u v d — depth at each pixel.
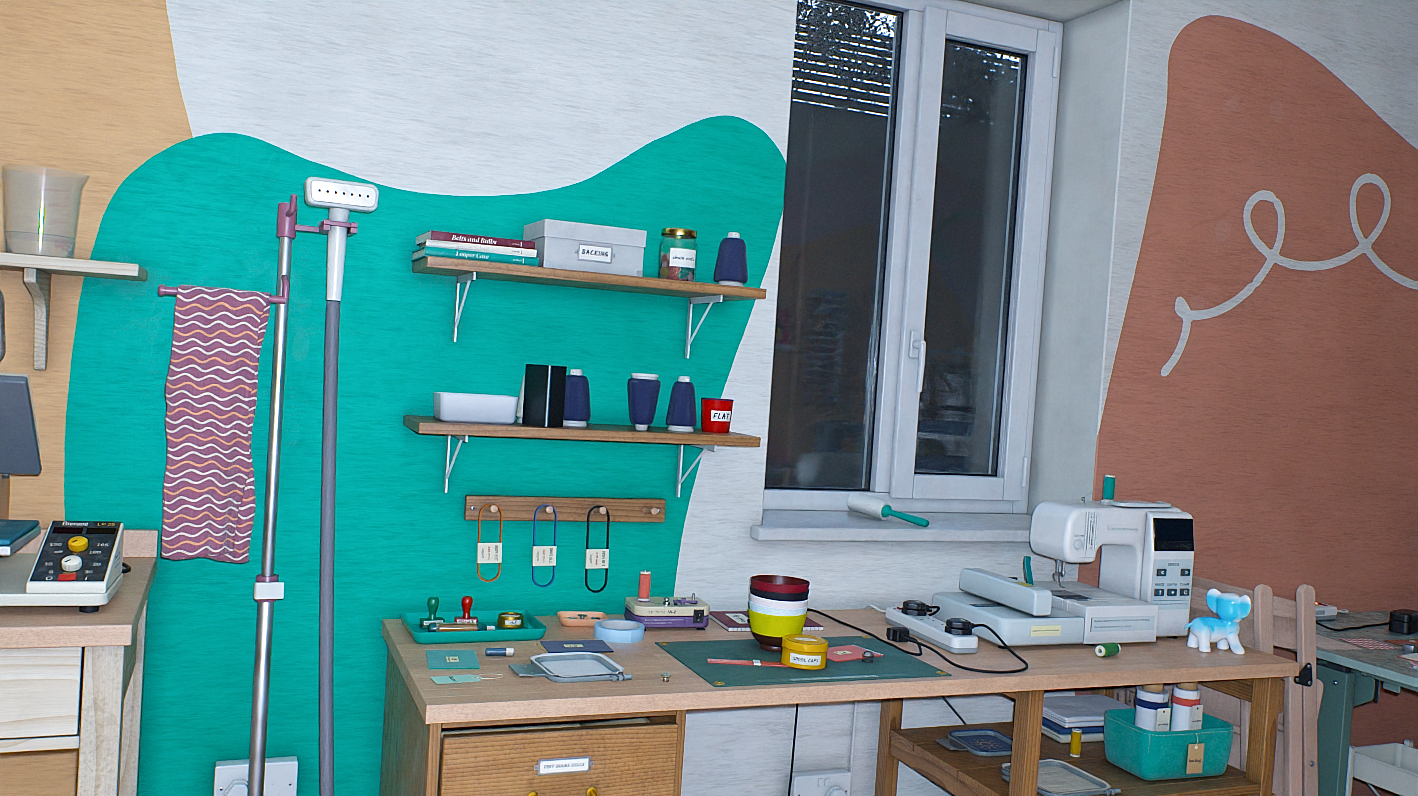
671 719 1.946
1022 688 2.157
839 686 2.007
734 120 2.521
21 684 1.596
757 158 2.547
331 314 2.026
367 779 2.298
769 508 2.887
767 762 2.636
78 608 1.697
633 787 1.884
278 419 2.035
